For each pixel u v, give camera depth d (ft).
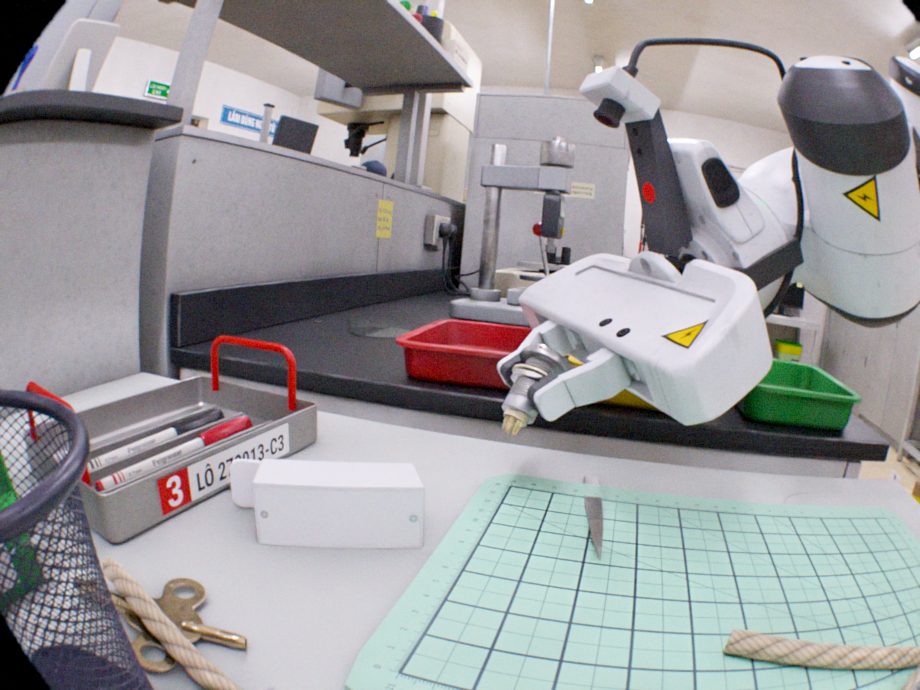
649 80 13.103
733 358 0.798
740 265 0.999
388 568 0.769
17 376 1.022
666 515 0.978
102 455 0.861
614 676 0.535
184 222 1.770
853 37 6.136
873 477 7.692
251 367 1.686
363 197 3.254
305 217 2.646
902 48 5.048
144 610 0.461
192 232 1.829
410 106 4.016
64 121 1.007
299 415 1.160
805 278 1.073
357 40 2.918
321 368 1.680
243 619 0.580
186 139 1.660
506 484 1.092
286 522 0.780
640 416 1.447
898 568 0.665
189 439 1.070
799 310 15.668
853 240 0.831
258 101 15.860
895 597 0.576
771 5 6.590
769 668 0.506
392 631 0.603
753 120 14.414
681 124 15.609
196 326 1.842
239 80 14.498
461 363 1.588
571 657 0.575
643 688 0.509
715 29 8.619
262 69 14.367
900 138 0.644
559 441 1.512
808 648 0.486
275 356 1.783
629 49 9.643
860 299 0.896
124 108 1.173
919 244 0.772
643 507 1.013
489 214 3.033
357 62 3.380
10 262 0.933
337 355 1.887
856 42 6.272
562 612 0.672
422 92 4.035
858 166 0.721
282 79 15.756
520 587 0.730
